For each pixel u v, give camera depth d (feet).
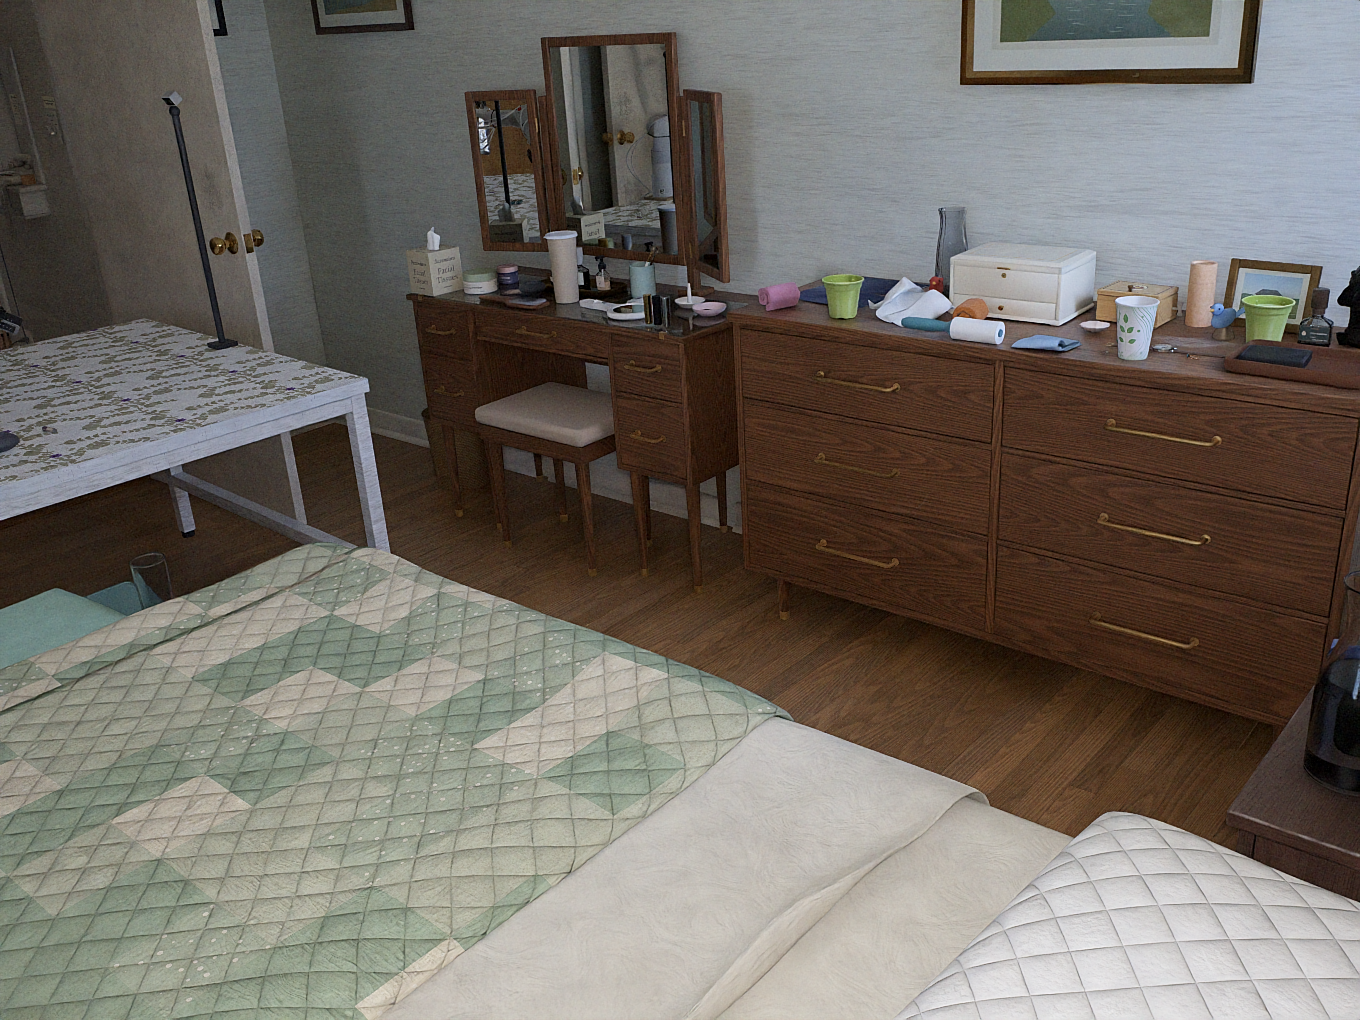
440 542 12.634
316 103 14.711
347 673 6.200
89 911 4.630
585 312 11.136
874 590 9.675
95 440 8.822
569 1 11.671
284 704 5.957
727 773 5.282
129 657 6.445
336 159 14.818
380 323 15.339
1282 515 7.435
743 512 10.311
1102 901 3.796
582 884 4.695
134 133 12.515
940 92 9.566
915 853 4.750
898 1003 4.067
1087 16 8.609
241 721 5.835
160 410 9.417
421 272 12.093
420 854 4.827
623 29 11.365
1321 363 7.486
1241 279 8.352
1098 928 3.690
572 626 6.367
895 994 4.104
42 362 11.022
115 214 13.284
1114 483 8.070
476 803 5.115
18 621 7.626
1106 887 3.856
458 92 13.064
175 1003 4.170
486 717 5.728
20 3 13.894
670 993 4.145
